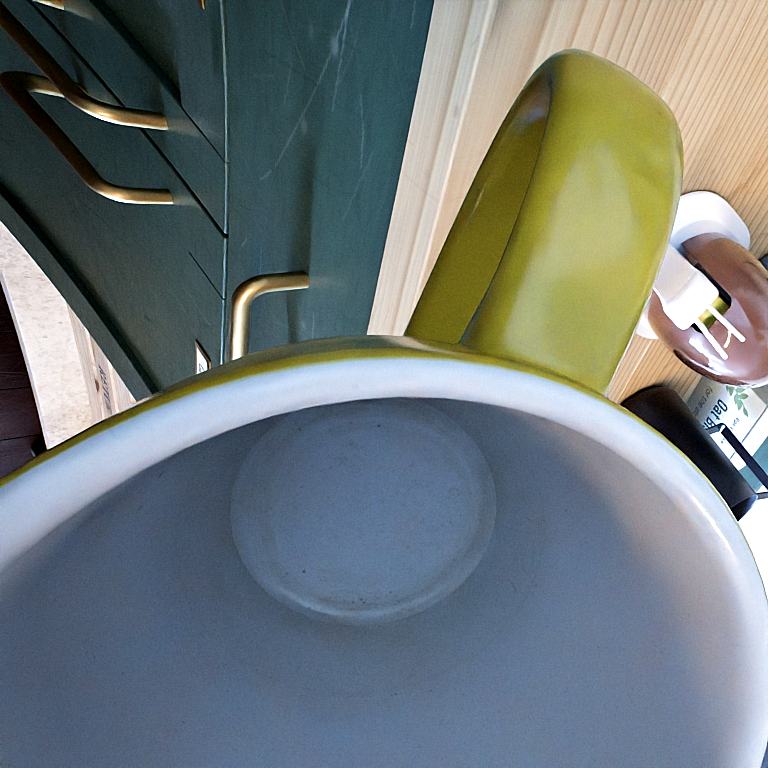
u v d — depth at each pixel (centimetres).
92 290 78.7
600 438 7.7
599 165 7.7
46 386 120.9
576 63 8.2
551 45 30.0
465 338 8.3
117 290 73.4
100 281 75.9
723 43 36.6
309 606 16.4
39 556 7.3
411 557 17.1
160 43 49.3
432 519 17.0
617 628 13.0
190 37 45.0
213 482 14.0
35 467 5.8
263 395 6.2
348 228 40.3
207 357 60.9
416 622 17.1
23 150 75.0
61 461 5.8
